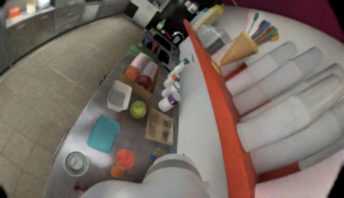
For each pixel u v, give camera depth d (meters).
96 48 1.784
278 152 0.204
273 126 0.249
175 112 0.803
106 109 0.503
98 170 0.341
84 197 0.053
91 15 1.766
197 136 0.550
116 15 2.943
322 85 0.164
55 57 1.144
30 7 0.496
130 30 2.996
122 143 0.472
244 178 0.143
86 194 0.057
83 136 0.370
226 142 0.209
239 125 0.252
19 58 0.700
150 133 0.604
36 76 0.864
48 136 0.760
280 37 0.360
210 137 0.482
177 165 0.107
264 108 0.299
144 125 0.609
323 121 0.139
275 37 0.265
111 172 0.351
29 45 0.752
